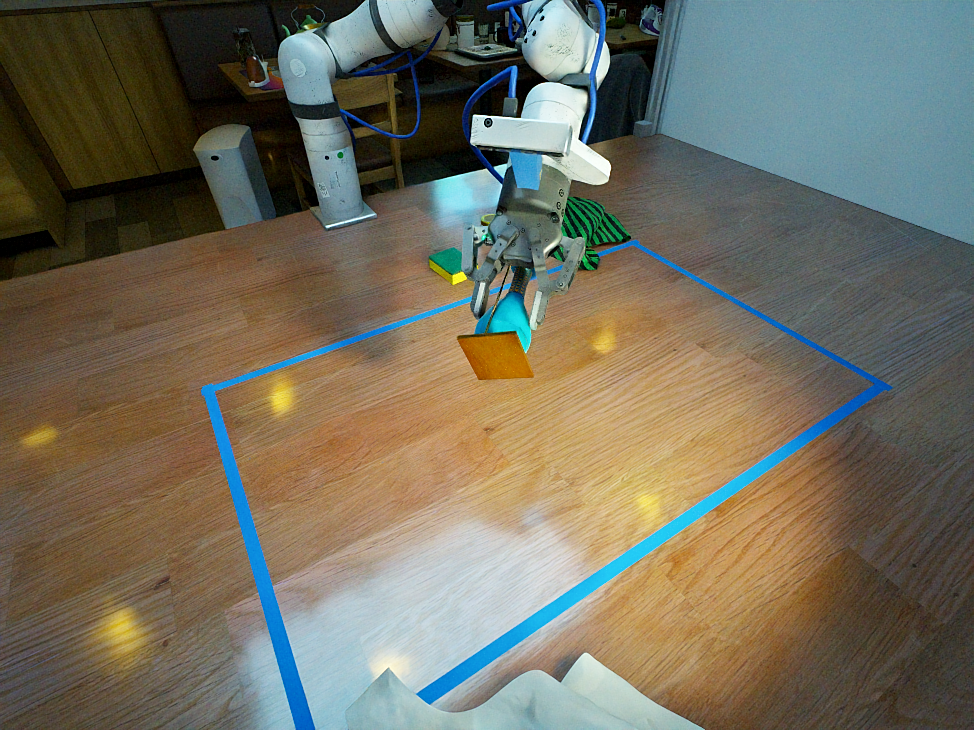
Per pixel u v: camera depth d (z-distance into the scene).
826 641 0.448
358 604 0.476
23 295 0.880
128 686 0.426
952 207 0.992
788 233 1.030
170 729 0.403
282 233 1.049
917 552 0.510
